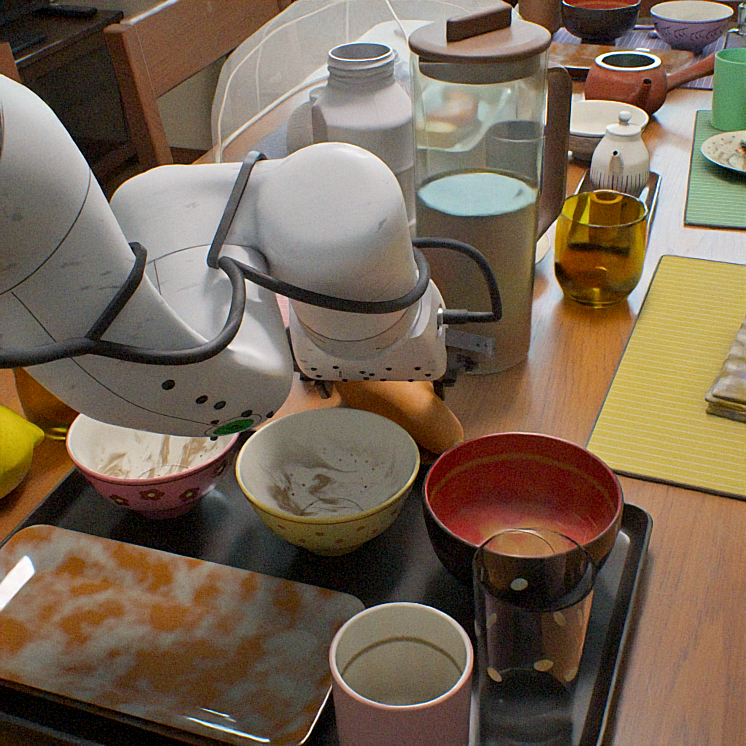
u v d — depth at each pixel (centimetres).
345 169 51.9
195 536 70.3
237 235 52.4
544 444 66.7
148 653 59.8
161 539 70.2
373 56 84.6
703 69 134.2
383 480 70.4
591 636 61.4
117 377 44.4
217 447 74.3
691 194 114.1
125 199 53.3
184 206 52.1
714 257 102.1
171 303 50.6
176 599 63.3
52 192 40.2
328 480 71.7
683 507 71.5
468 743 52.4
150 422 48.4
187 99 305.9
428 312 64.7
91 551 66.0
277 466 70.8
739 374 81.1
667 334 89.9
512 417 81.2
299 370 76.3
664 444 77.0
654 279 98.3
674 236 106.4
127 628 61.5
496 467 67.9
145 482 65.9
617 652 58.3
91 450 72.5
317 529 62.5
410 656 54.8
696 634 61.9
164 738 56.6
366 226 50.9
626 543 67.9
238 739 52.9
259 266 53.1
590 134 119.1
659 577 66.0
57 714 58.3
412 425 76.7
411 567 66.9
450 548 59.7
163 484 66.2
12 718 56.2
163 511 71.5
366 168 51.9
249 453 68.7
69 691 56.0
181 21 133.5
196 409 48.4
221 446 74.0
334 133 82.0
